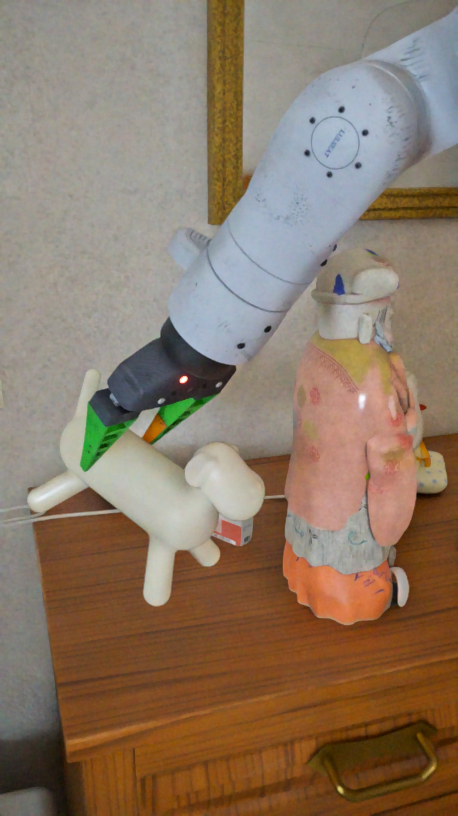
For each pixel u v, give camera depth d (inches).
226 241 18.53
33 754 44.87
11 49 32.00
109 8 32.60
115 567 31.37
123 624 27.73
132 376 20.71
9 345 36.22
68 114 33.54
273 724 25.35
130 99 34.11
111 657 25.98
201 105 35.14
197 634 27.19
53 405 37.91
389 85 15.11
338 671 25.35
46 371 37.21
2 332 35.91
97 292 36.64
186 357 20.59
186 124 35.23
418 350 43.43
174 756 24.49
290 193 16.67
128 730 22.90
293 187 16.53
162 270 37.25
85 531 34.20
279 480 39.32
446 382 44.80
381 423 25.01
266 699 24.19
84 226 35.40
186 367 20.79
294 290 18.83
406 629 27.52
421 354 43.58
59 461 39.03
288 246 17.59
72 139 33.94
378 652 26.29
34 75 32.60
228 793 25.86
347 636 27.12
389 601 28.45
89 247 35.80
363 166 15.43
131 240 36.29
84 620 27.95
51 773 45.76
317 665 25.63
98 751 22.81
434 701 27.39
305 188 16.36
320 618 28.12
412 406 27.34
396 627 27.63
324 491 26.87
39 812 35.31
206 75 34.76
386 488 26.03
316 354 26.54
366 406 24.92
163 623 27.80
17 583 40.69
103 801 24.21
